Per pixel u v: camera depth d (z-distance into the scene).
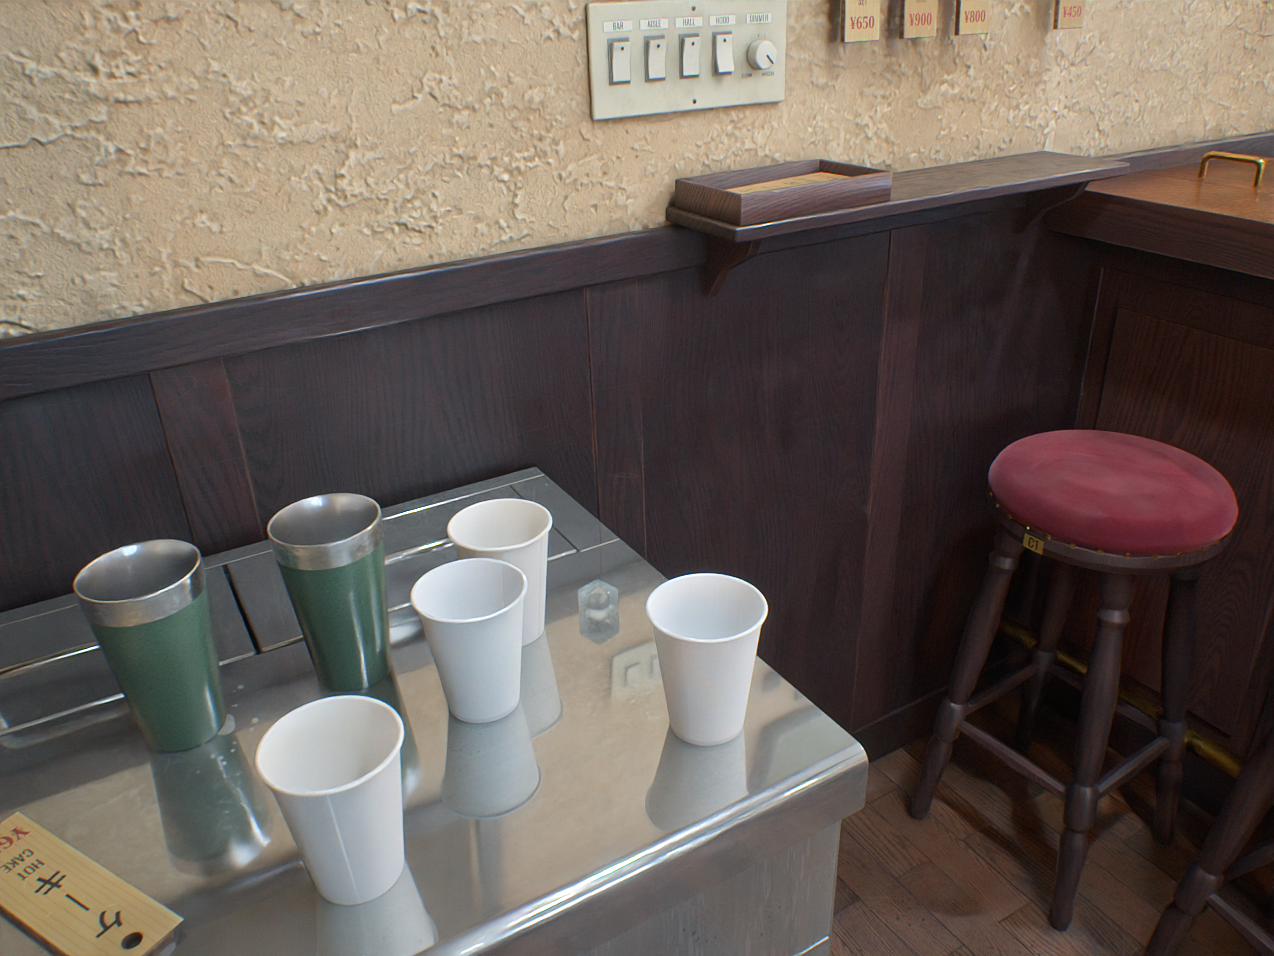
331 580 0.768
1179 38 1.557
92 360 0.919
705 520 1.411
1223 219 1.300
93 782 0.740
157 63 0.873
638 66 1.099
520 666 0.798
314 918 0.624
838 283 1.371
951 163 1.404
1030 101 1.438
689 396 1.313
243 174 0.944
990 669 1.942
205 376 0.986
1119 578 1.305
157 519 1.018
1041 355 1.663
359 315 1.033
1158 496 1.297
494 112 1.045
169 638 0.718
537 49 1.042
